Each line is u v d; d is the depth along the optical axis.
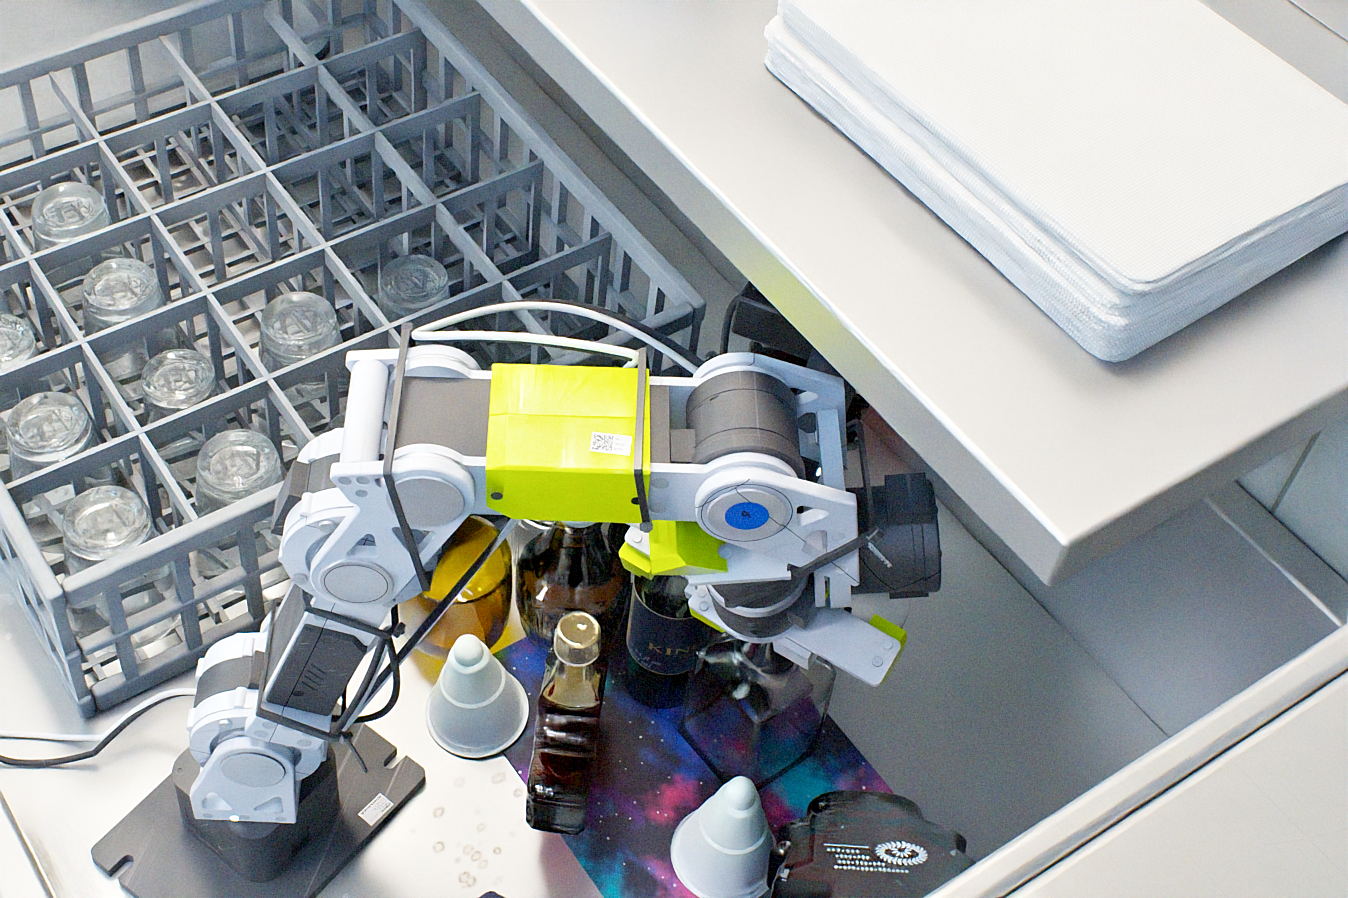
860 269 0.768
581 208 1.525
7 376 1.209
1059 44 0.809
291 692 0.965
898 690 1.225
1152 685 1.204
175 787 1.083
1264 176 0.755
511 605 1.255
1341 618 1.034
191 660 1.199
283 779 1.022
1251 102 0.788
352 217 1.476
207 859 1.107
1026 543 0.699
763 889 1.119
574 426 0.830
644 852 1.133
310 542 0.868
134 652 1.215
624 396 0.843
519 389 0.844
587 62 0.853
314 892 1.098
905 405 0.733
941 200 0.787
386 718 1.191
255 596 1.194
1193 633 1.147
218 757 1.005
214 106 1.397
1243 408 0.726
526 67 1.640
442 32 1.446
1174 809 0.502
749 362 0.852
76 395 1.327
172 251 1.298
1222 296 0.759
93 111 1.465
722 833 1.082
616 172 1.558
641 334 0.944
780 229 0.782
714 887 1.107
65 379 1.341
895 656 0.958
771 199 0.795
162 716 1.183
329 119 1.558
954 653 1.247
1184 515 1.110
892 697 1.221
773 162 0.811
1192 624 1.144
